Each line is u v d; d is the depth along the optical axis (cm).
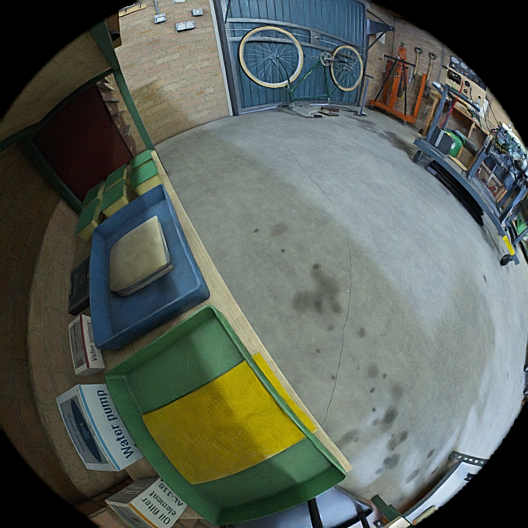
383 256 52.0
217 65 75.7
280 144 89.0
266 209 64.3
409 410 29.2
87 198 46.5
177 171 85.2
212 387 23.8
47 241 37.2
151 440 18.1
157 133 108.7
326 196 65.7
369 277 49.4
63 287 41.7
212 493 13.9
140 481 12.3
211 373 25.1
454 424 18.4
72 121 28.2
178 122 110.8
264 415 21.2
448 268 46.7
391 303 45.0
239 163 81.2
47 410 11.8
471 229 54.1
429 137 58.1
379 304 45.4
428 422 24.5
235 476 16.2
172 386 24.2
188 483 14.3
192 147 99.1
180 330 25.1
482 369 23.4
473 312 36.2
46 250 35.9
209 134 108.0
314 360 41.3
